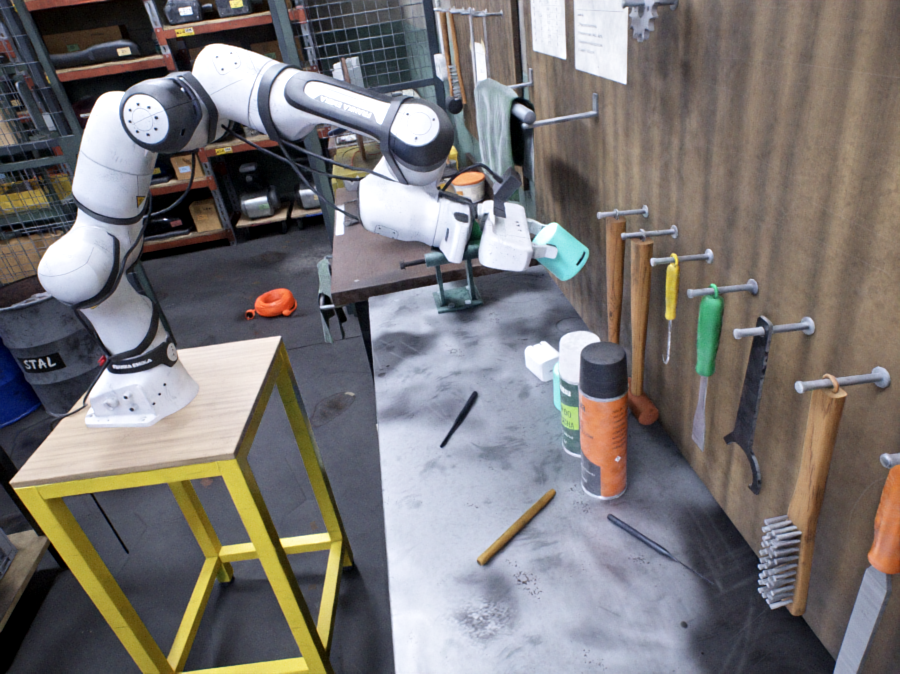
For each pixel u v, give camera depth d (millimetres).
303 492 2167
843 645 510
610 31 835
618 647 664
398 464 967
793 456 603
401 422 1060
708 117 636
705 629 669
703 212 682
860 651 489
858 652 492
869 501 509
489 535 820
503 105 1010
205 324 3473
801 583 567
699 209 690
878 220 443
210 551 1775
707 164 655
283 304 3425
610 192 950
